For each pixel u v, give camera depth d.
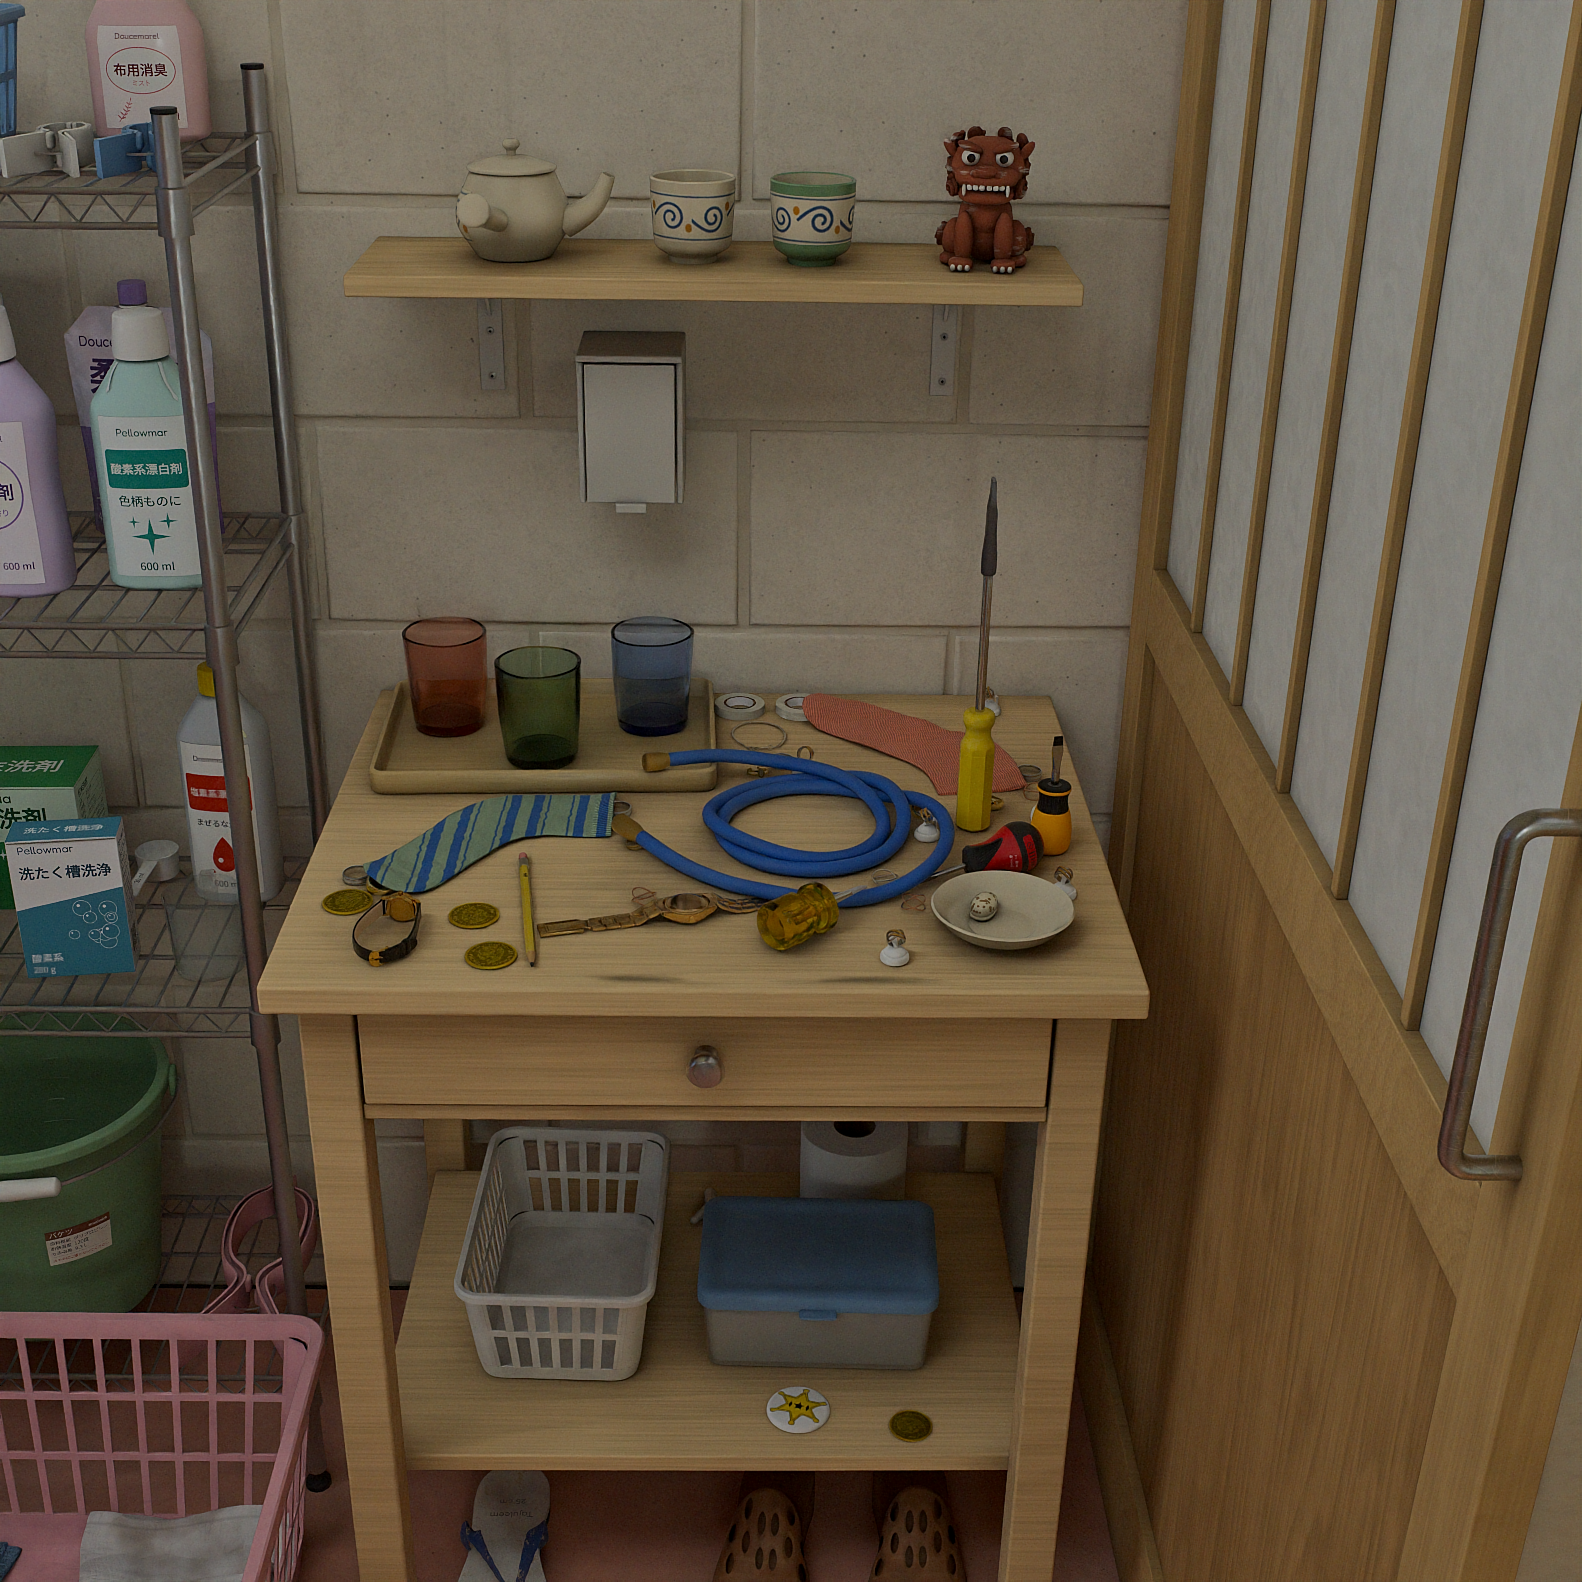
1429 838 1.097
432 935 1.522
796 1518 1.884
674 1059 1.517
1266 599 1.446
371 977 1.465
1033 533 1.900
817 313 1.806
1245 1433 1.471
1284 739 1.365
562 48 1.703
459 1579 1.877
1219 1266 1.559
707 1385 1.832
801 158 1.746
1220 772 1.530
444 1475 2.016
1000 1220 2.057
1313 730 1.324
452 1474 2.018
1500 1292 0.950
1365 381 1.216
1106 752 2.001
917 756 1.820
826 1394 1.824
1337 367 1.251
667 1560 1.923
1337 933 1.224
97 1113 2.104
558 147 1.738
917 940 1.529
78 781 1.870
